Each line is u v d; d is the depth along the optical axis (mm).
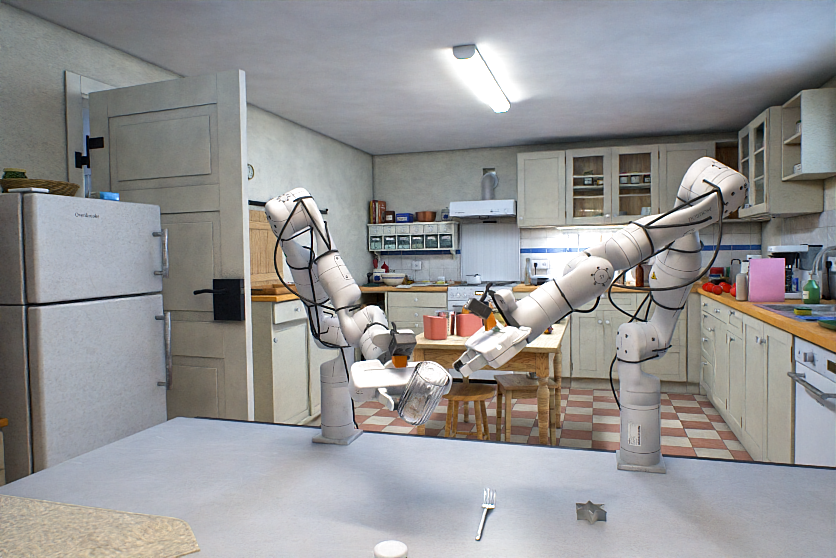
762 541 1029
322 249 1328
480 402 3387
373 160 6268
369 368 1125
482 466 1417
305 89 3706
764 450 2966
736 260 5292
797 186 3813
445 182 6050
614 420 4211
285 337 3752
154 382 2267
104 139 2662
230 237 2435
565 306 1068
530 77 3527
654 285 1281
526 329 1001
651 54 3135
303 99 3946
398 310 5615
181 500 1245
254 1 2397
